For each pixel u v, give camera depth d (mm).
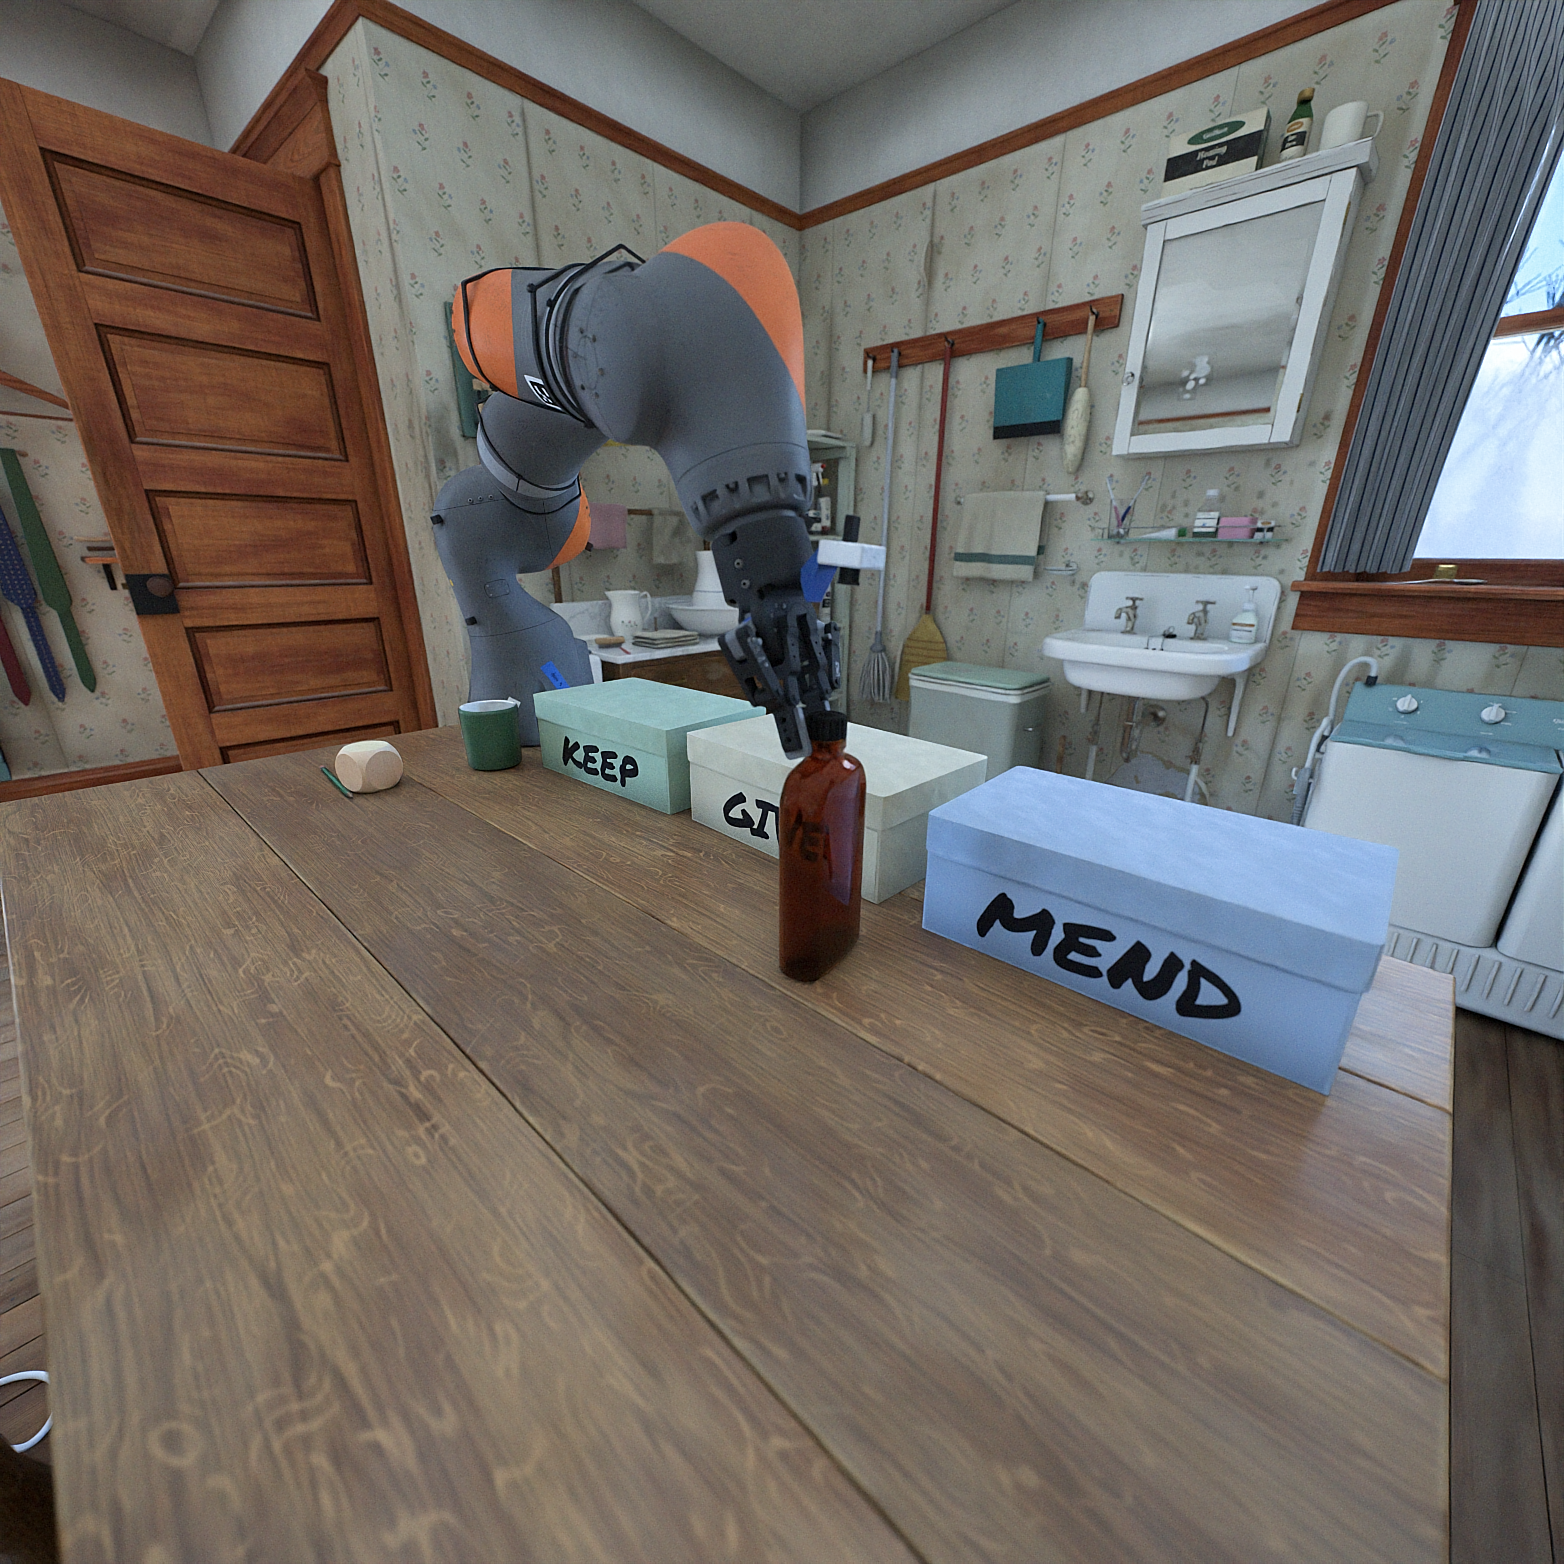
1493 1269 1132
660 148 2337
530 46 2020
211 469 2055
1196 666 1885
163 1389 298
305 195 2065
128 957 591
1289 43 1811
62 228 1772
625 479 2536
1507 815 1572
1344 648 2010
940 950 608
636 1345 312
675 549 2685
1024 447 2466
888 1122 429
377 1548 252
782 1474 271
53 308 1789
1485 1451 912
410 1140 414
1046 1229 365
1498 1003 1664
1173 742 2368
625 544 2468
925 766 727
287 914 657
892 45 2369
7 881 716
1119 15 2026
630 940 618
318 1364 306
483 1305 327
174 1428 286
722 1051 486
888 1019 520
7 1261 1123
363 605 2400
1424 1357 314
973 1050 490
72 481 2526
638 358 450
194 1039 496
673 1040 496
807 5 2201
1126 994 527
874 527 2953
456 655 2296
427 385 2012
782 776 735
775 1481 269
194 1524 259
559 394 670
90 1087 455
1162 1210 377
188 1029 506
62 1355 311
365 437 2295
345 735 2465
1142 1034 509
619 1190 383
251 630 2213
